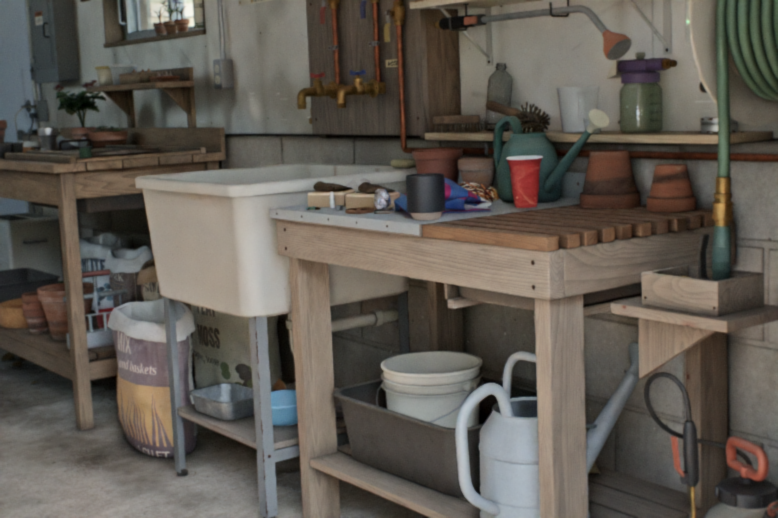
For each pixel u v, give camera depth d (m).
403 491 2.605
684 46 2.568
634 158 2.591
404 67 3.155
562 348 2.143
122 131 4.515
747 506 2.190
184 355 3.481
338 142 3.520
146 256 4.362
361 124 3.346
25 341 4.215
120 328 3.551
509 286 2.166
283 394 3.218
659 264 2.251
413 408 2.700
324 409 2.880
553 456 2.154
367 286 3.064
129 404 3.602
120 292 4.053
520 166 2.545
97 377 3.892
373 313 3.314
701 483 2.420
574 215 2.401
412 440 2.617
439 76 3.139
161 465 3.462
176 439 3.338
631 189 2.477
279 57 3.919
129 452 3.603
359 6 3.287
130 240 4.828
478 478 2.548
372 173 3.004
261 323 2.898
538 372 2.156
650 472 2.662
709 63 2.026
